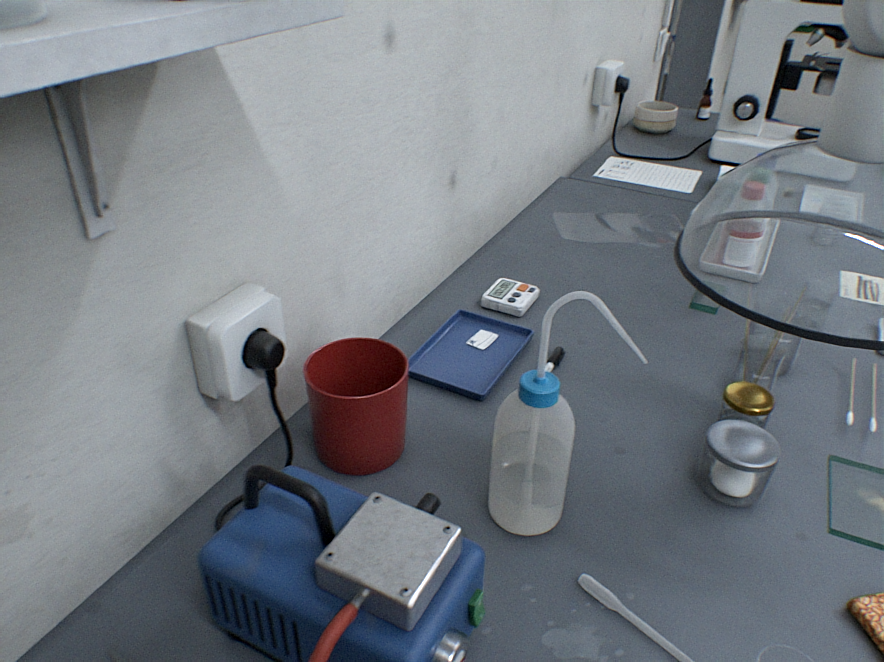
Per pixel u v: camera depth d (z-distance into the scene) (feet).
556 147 4.788
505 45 3.595
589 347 3.198
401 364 2.506
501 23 3.482
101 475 1.968
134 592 2.061
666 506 2.392
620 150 5.561
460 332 3.262
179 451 2.230
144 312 1.946
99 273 1.780
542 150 4.548
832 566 2.196
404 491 2.423
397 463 2.538
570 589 2.103
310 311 2.673
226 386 2.141
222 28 1.280
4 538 1.743
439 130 3.206
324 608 1.639
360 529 1.710
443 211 3.476
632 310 3.483
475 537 2.261
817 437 2.709
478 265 3.852
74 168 1.625
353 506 1.903
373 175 2.809
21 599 1.840
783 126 5.506
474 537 2.261
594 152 5.698
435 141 3.200
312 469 2.503
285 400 2.687
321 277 2.677
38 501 1.803
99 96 1.646
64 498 1.875
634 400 2.878
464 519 2.323
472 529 2.288
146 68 1.739
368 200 2.827
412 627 1.583
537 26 3.905
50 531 1.863
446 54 3.071
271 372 2.210
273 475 1.766
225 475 2.471
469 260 3.903
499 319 3.384
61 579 1.942
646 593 2.097
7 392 1.643
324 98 2.397
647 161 5.355
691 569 2.174
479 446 2.624
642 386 2.959
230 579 1.735
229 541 1.794
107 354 1.872
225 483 2.438
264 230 2.305
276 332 2.273
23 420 1.700
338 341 2.545
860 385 2.999
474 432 2.690
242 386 2.191
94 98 1.636
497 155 3.898
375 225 2.929
